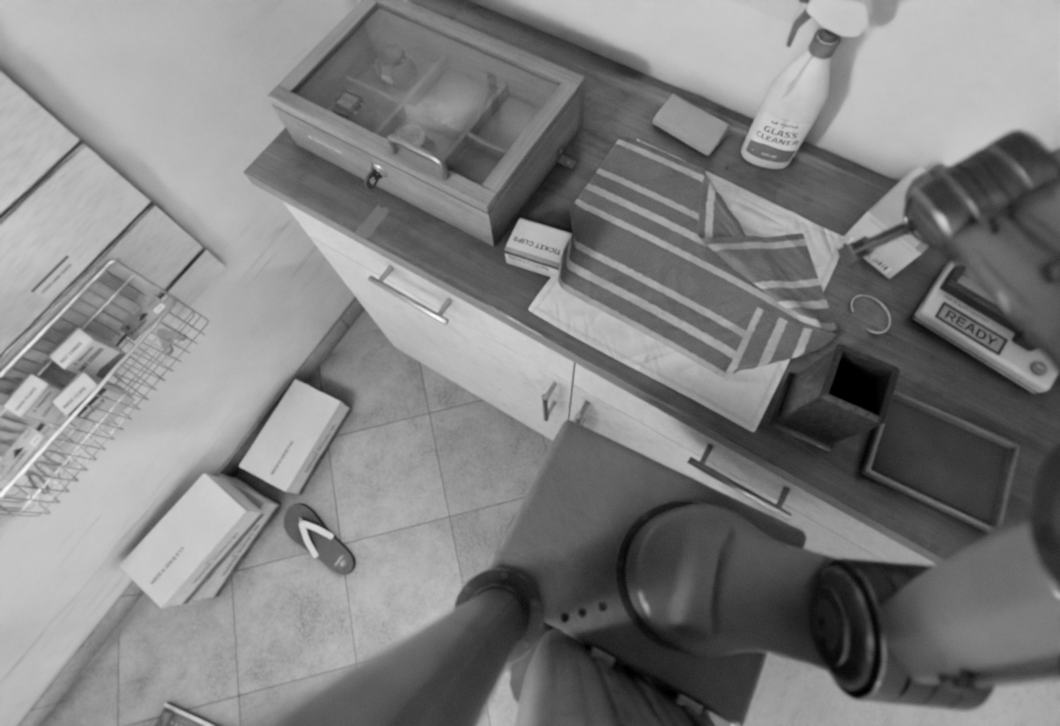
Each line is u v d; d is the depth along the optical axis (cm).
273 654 142.7
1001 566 26.2
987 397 68.8
